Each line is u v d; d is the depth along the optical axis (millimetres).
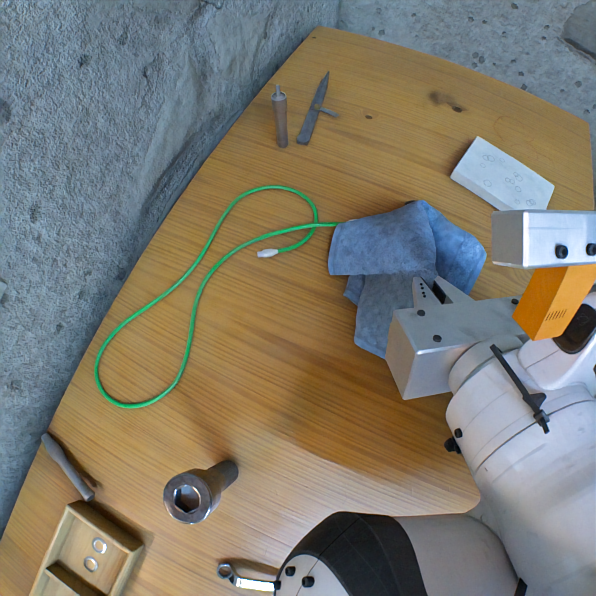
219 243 449
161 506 341
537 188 444
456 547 139
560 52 591
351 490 344
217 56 445
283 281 428
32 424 378
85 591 291
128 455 361
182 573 314
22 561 309
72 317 399
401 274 347
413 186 471
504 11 581
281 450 361
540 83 688
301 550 144
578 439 130
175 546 325
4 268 277
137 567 315
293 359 395
